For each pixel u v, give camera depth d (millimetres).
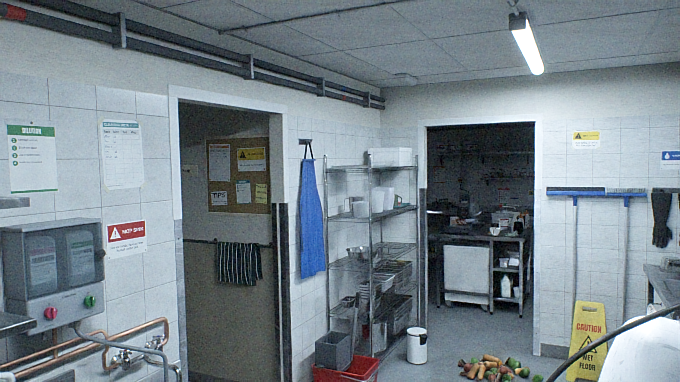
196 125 3754
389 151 4348
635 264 3975
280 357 3369
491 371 3939
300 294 3486
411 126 4725
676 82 3773
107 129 2030
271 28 2627
